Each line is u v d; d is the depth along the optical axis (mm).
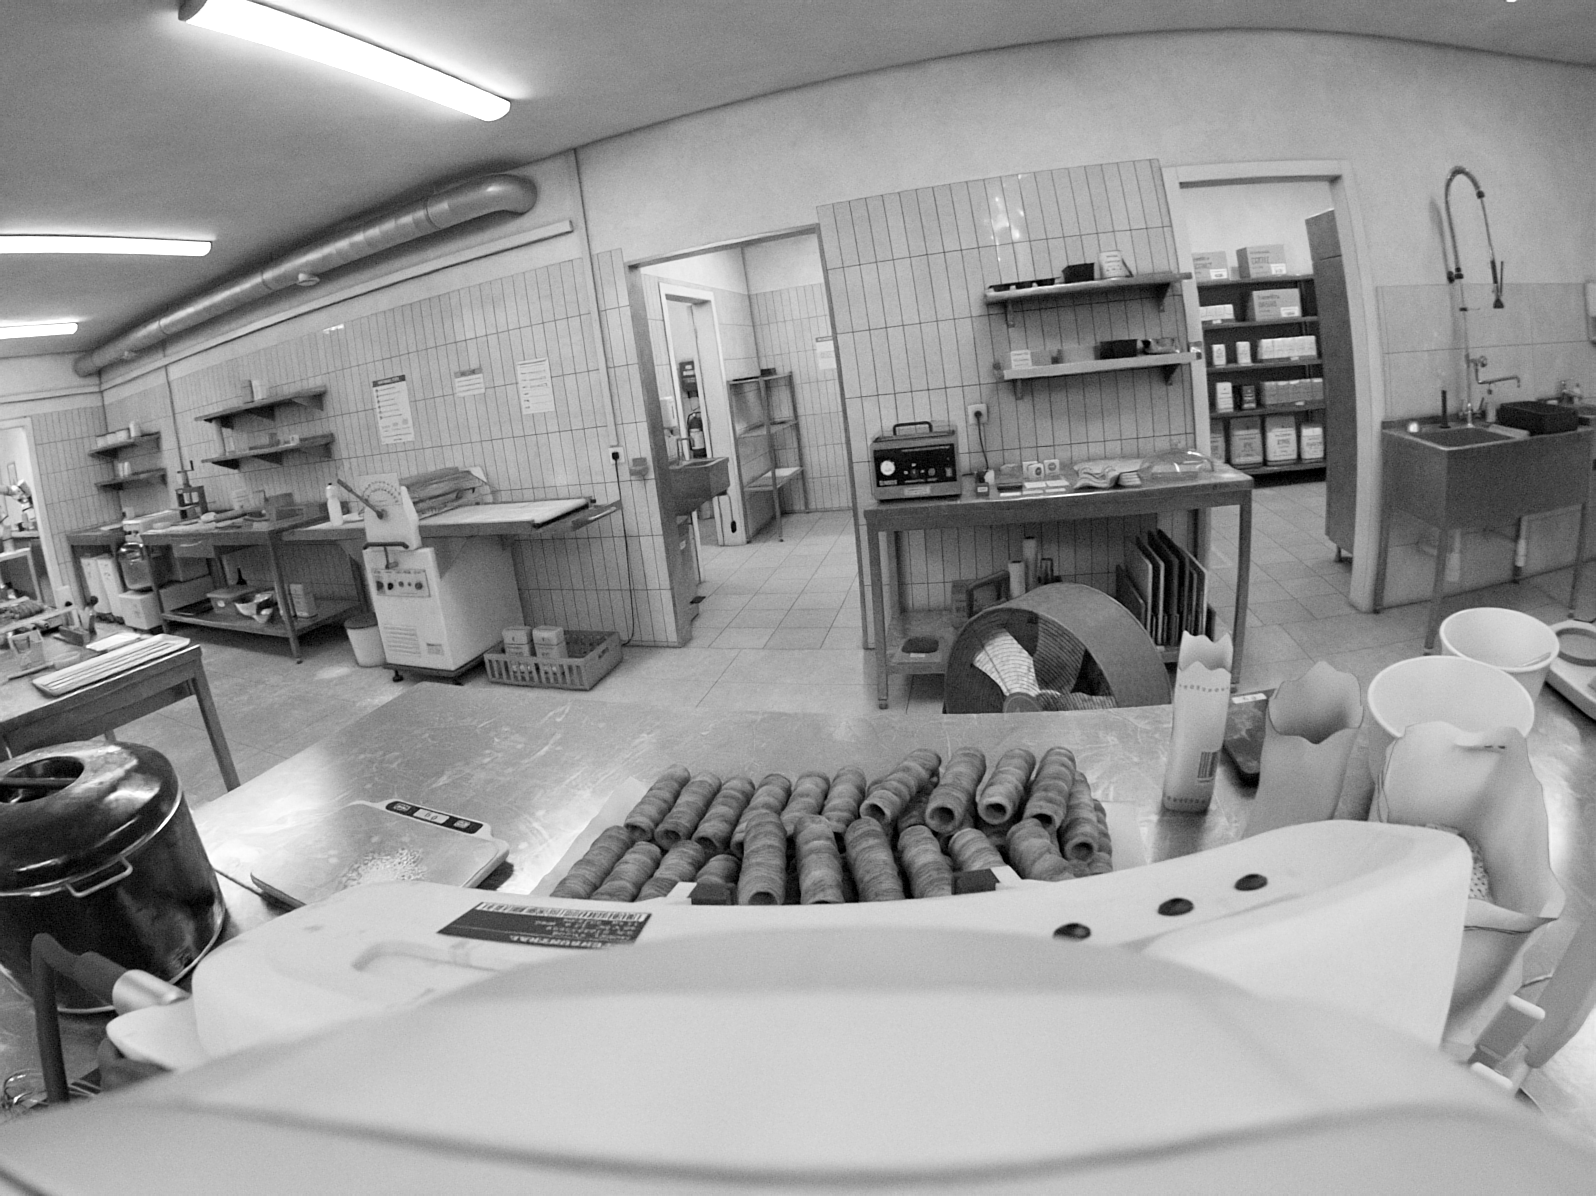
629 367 3690
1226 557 3366
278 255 4623
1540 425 1235
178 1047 69
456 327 4137
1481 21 1047
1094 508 2257
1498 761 254
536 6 2086
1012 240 2780
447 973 92
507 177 3594
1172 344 2350
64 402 5974
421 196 4002
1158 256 2496
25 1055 400
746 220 3296
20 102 1693
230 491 5447
